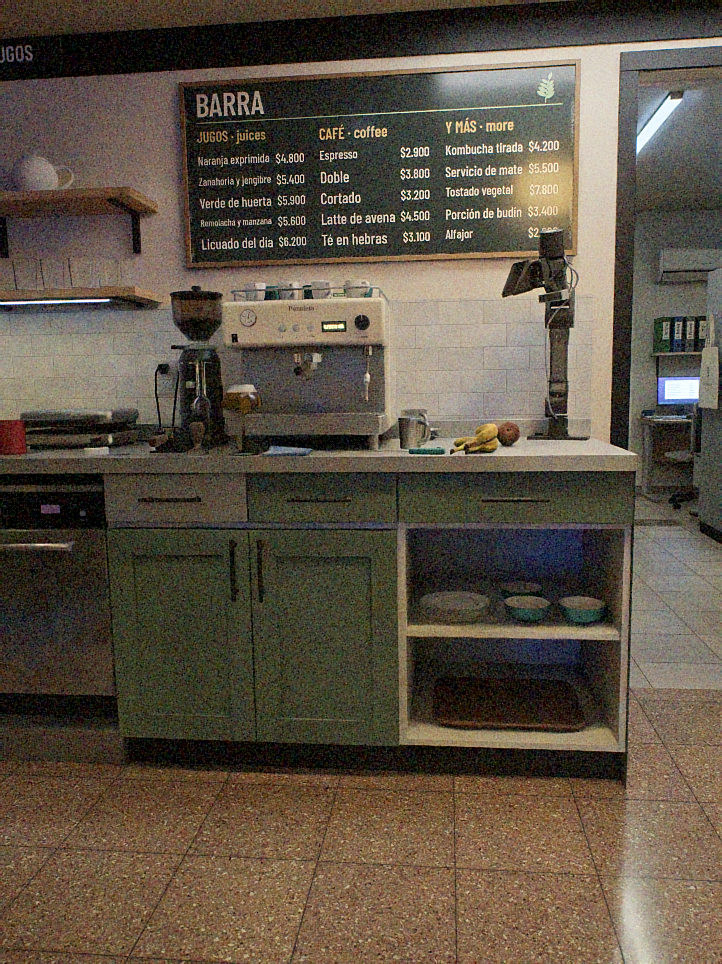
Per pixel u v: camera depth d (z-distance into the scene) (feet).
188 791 6.592
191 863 5.596
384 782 6.687
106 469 6.510
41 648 7.023
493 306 8.001
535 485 6.214
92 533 6.821
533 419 8.075
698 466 18.442
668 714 7.949
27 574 6.939
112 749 7.073
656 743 7.321
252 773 6.880
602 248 7.839
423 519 6.348
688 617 11.165
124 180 8.257
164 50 7.994
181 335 8.388
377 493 6.359
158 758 7.109
